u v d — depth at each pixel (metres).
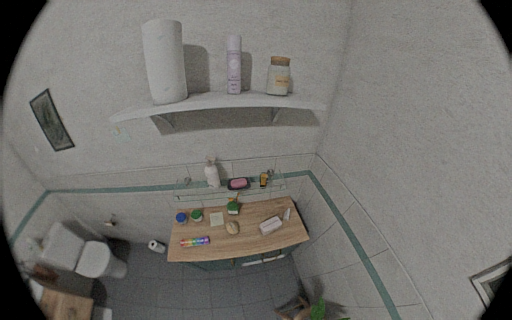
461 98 0.098
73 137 0.298
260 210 0.884
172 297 0.733
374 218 0.401
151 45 0.183
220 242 0.672
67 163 0.335
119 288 0.580
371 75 0.350
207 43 0.335
